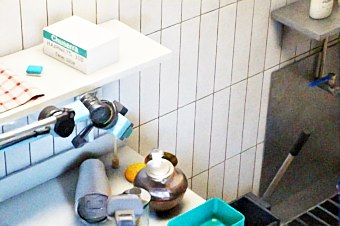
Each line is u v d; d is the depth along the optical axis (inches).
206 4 106.49
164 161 93.10
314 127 134.30
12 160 96.24
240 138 123.05
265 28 116.21
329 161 141.66
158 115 109.35
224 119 118.71
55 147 99.75
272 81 121.93
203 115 115.29
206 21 107.80
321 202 136.56
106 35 87.91
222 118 118.32
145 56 90.33
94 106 79.25
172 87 108.80
